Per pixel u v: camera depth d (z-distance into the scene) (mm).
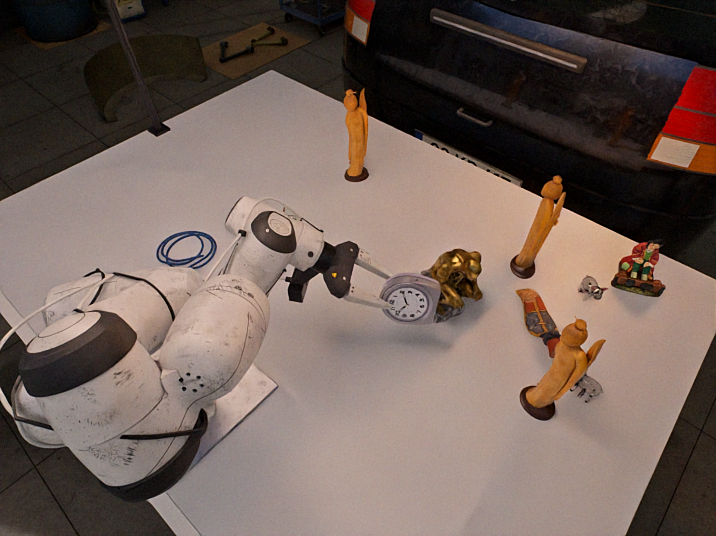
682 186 1458
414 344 1122
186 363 486
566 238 1353
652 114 1389
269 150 1628
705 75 1294
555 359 880
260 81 1940
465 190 1491
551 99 1538
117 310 646
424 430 986
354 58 2059
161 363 499
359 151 1442
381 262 1292
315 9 4063
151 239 1347
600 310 1188
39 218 1403
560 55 1462
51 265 1282
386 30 1847
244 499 898
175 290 732
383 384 1054
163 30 4097
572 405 1022
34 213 1418
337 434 980
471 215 1415
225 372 498
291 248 800
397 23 1802
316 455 952
